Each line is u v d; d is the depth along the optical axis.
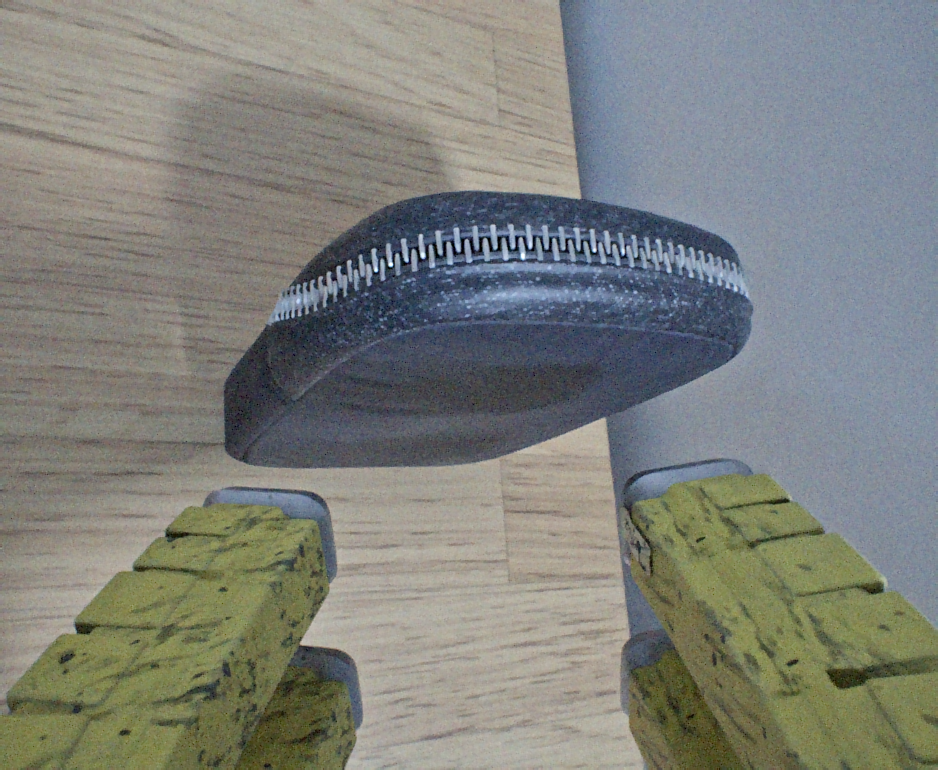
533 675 0.248
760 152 0.260
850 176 0.229
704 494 0.108
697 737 0.109
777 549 0.095
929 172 0.208
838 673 0.077
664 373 0.152
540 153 0.308
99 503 0.204
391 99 0.281
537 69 0.319
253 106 0.255
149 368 0.218
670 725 0.112
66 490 0.201
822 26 0.241
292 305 0.139
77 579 0.197
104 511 0.204
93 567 0.199
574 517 0.271
